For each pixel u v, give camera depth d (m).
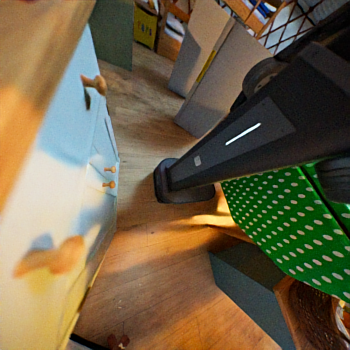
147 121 1.141
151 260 0.653
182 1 1.957
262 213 0.463
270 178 0.437
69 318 0.135
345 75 0.119
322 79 0.134
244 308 0.551
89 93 0.195
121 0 0.905
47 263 0.077
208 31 1.018
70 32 0.093
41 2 0.079
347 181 0.130
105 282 0.543
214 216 0.965
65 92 0.122
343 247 0.288
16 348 0.070
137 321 0.530
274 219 0.424
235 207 0.580
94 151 0.228
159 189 0.647
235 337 0.655
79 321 0.466
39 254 0.079
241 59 0.660
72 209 0.142
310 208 0.340
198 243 0.808
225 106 0.906
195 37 1.071
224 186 0.648
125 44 1.160
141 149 0.963
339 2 1.929
